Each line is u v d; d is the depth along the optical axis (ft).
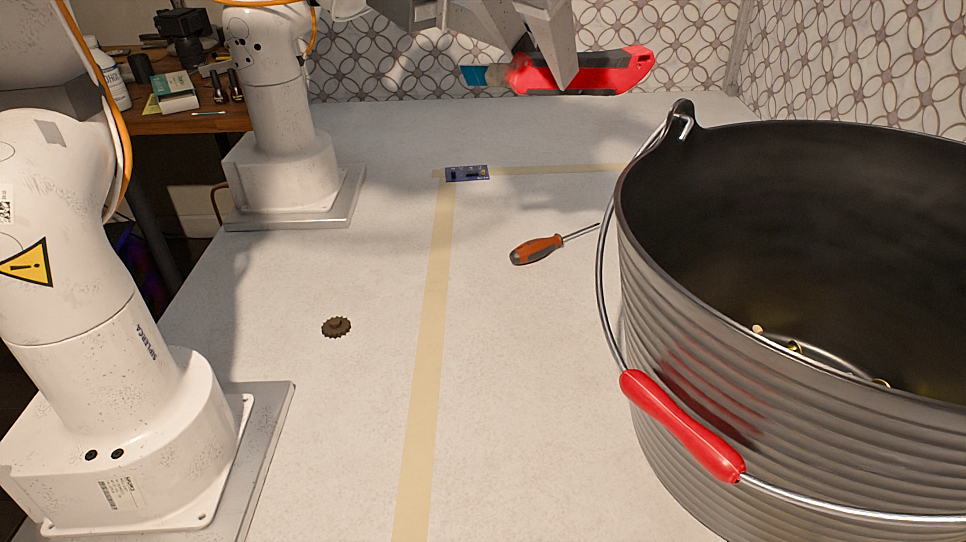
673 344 1.131
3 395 5.340
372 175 3.033
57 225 1.060
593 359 1.913
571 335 2.009
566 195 2.805
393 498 1.524
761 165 1.711
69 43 1.264
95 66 1.276
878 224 1.660
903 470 0.937
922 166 1.551
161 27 4.972
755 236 1.810
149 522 1.412
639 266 1.145
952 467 0.899
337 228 2.618
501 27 1.494
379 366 1.914
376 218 2.679
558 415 1.730
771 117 3.370
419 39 3.686
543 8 1.233
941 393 1.581
